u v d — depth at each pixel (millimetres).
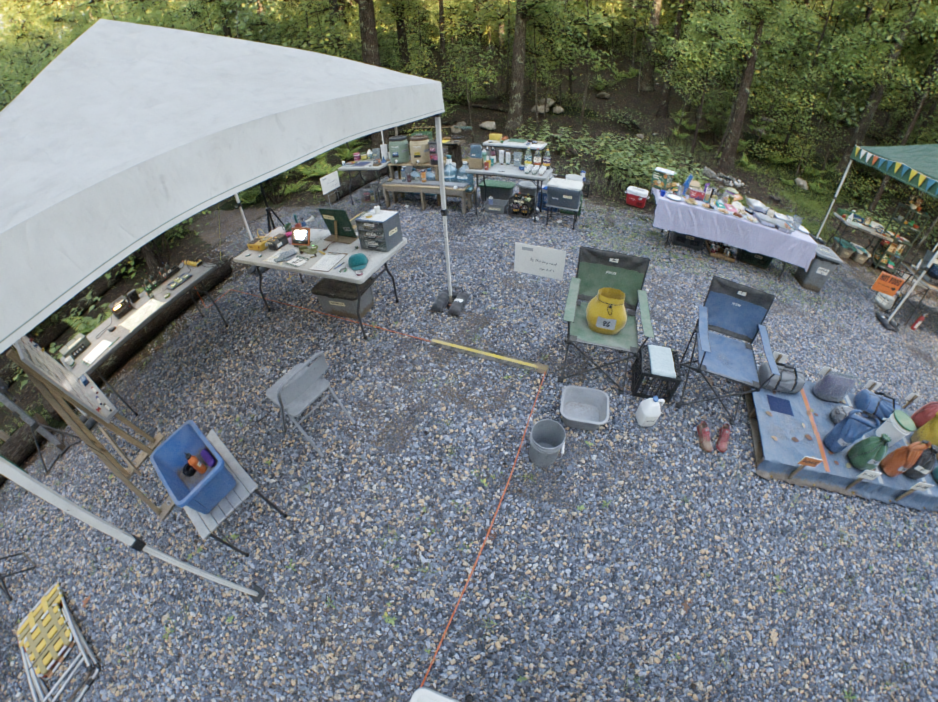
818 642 1098
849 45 5612
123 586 1455
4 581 1228
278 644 1387
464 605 1610
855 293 3717
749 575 1500
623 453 2267
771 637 1197
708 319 2478
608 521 1916
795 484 1845
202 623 1396
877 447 1539
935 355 2601
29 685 848
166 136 838
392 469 2271
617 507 1982
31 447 2069
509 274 3982
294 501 2073
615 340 2518
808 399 2232
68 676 962
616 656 1326
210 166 940
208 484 1456
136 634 1257
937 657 783
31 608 1168
